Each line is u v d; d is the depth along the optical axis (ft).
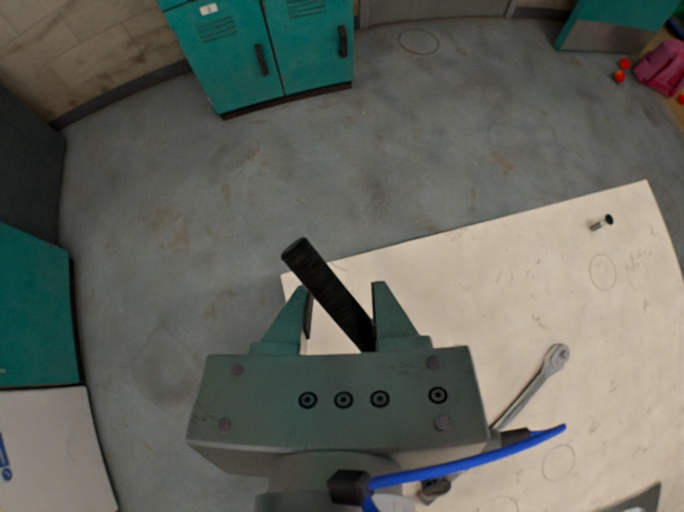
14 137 3.435
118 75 4.504
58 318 3.475
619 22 4.149
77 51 3.690
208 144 4.648
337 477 0.295
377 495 0.315
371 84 4.814
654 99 4.797
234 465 0.438
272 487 0.357
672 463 1.272
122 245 4.315
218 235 4.295
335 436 0.383
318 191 4.395
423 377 0.432
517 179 4.369
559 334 1.540
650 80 4.627
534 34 5.139
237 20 3.022
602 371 1.475
